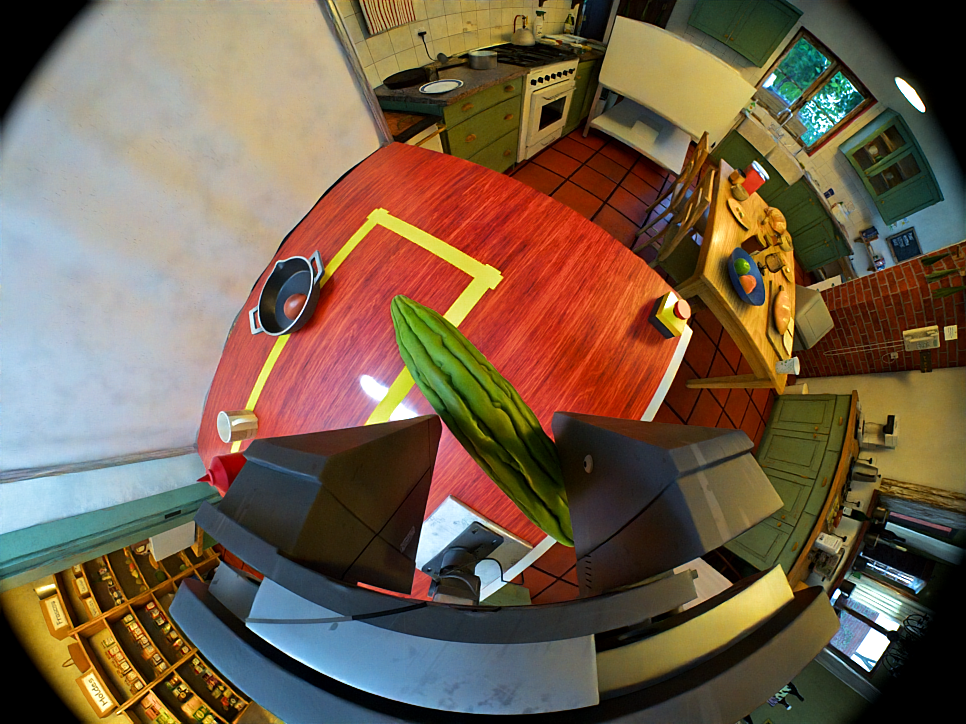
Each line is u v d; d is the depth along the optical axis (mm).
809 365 821
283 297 475
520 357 427
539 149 1373
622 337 415
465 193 470
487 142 993
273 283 454
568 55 580
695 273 681
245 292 486
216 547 1392
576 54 586
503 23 487
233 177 250
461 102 634
